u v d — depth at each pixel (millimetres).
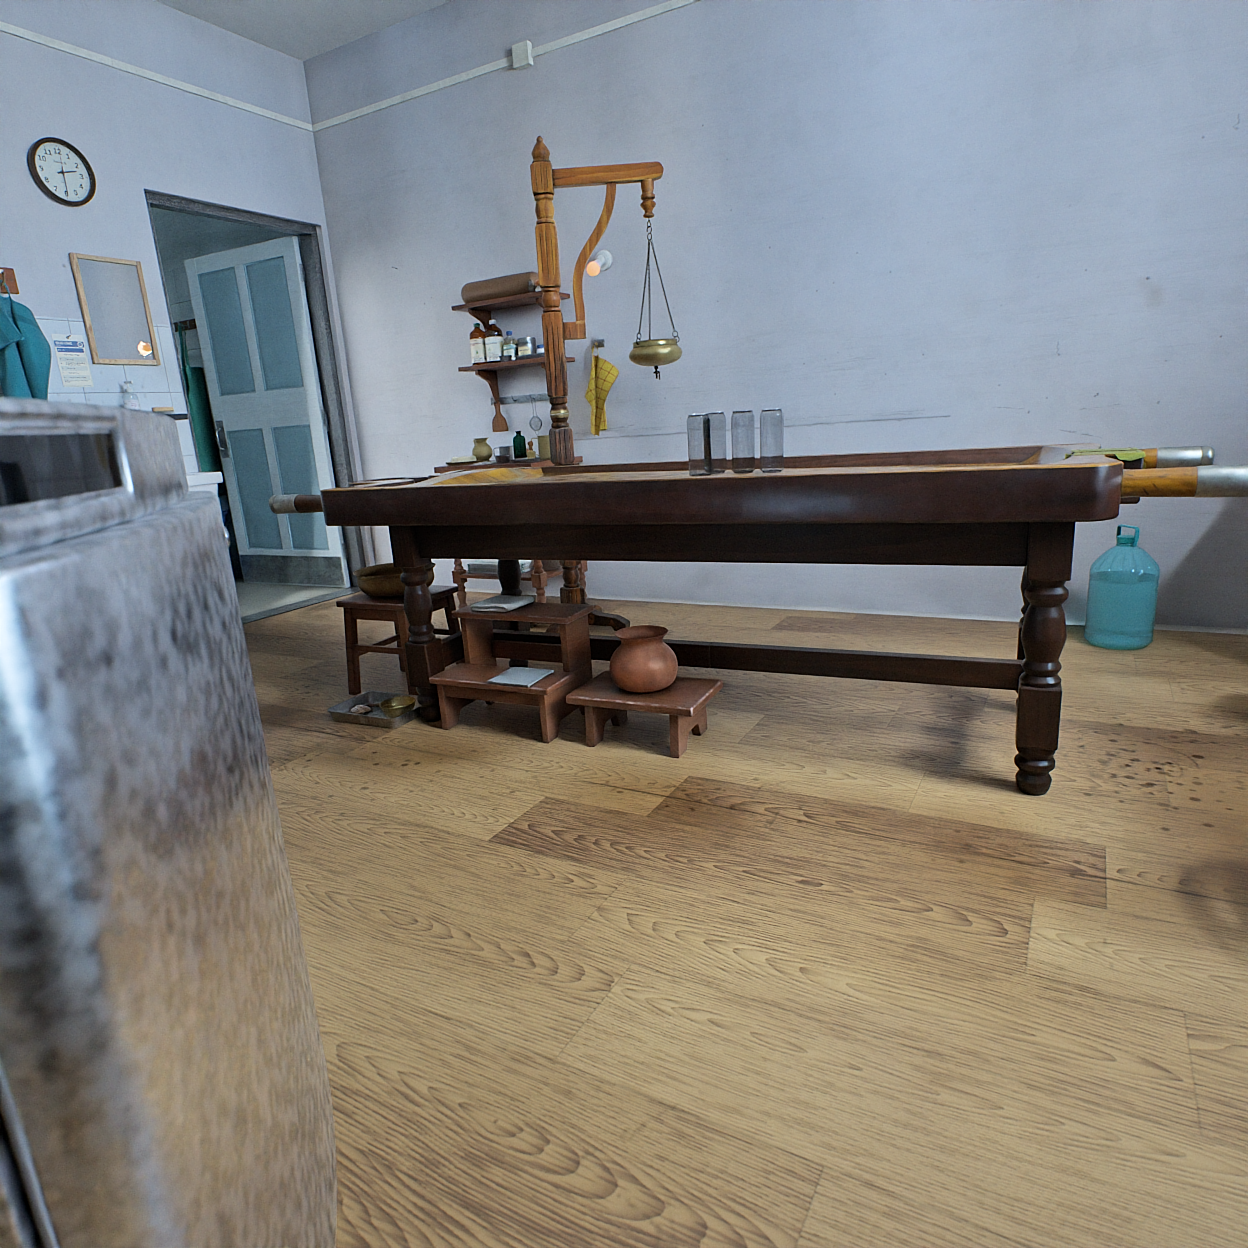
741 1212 985
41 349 3360
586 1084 1191
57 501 543
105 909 492
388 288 4605
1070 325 3073
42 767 453
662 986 1385
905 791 2012
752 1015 1304
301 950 1048
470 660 2728
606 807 2038
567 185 3311
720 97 3478
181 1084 562
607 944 1505
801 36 3269
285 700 3059
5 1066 464
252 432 5272
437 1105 1172
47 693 456
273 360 5022
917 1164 1031
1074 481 1660
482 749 2461
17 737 441
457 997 1393
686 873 1720
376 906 1679
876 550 1969
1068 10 2844
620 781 2178
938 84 3085
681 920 1561
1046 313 3101
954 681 2231
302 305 4799
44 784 455
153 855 554
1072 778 2018
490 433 4514
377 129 4371
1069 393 3130
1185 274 2870
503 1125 1131
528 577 4076
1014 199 3059
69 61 3500
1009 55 2957
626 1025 1301
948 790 2001
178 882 589
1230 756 2076
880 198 3278
